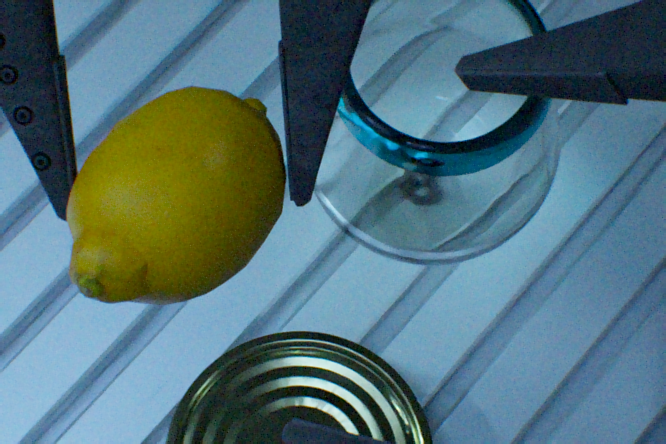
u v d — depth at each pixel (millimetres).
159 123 342
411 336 538
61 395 531
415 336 538
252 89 582
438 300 543
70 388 533
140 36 583
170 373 534
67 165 357
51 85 350
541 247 550
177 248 334
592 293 544
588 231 565
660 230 552
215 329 540
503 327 552
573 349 536
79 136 568
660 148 577
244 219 342
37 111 352
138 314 542
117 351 545
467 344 537
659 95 294
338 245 564
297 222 554
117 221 333
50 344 538
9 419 528
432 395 532
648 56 288
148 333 552
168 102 351
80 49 594
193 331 540
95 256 331
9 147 566
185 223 333
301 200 361
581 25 305
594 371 546
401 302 556
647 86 293
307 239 552
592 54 298
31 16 344
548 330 539
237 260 347
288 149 357
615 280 545
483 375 533
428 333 539
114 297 337
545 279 558
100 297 337
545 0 587
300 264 548
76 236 342
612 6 586
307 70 349
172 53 584
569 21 584
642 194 558
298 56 348
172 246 333
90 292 333
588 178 560
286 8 344
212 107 349
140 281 337
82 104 572
